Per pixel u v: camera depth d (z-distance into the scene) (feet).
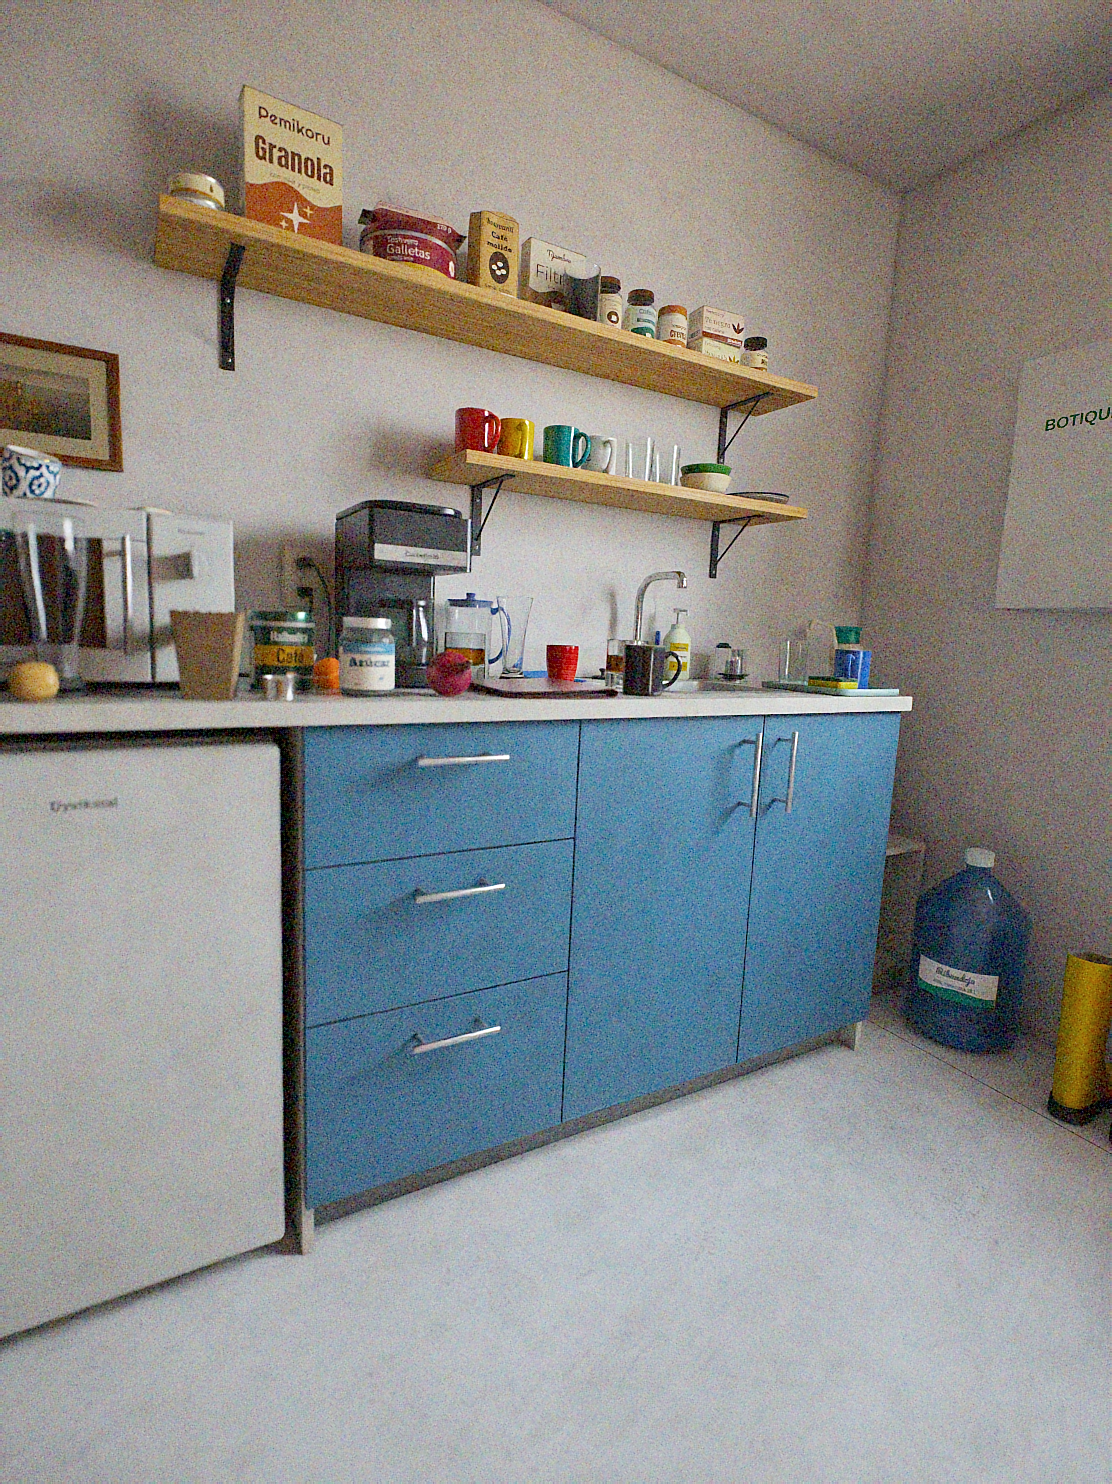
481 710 3.855
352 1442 3.041
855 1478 2.990
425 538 4.334
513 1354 3.440
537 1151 4.789
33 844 3.060
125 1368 3.298
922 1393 3.343
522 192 5.442
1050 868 6.365
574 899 4.408
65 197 4.143
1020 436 5.992
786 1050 5.943
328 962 3.704
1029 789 6.493
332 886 3.660
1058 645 6.253
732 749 4.878
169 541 3.533
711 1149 4.879
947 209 6.961
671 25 5.457
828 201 6.909
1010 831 6.646
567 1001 4.496
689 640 6.441
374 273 4.364
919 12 5.252
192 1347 3.406
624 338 5.223
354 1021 3.818
